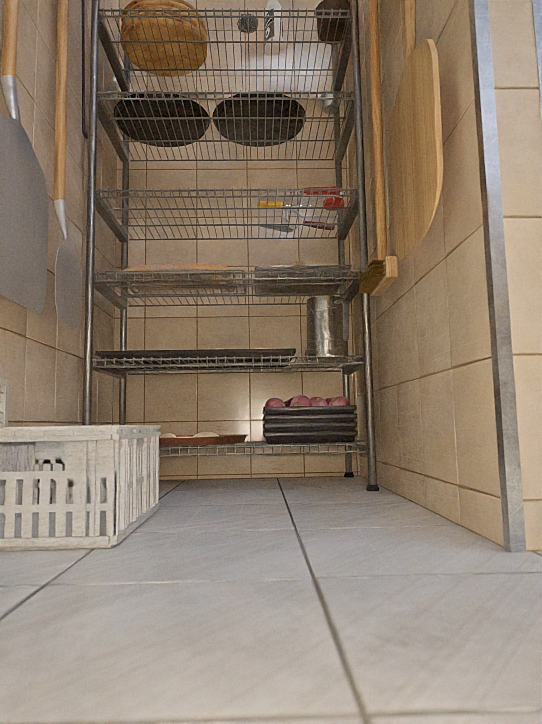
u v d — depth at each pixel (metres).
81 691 0.420
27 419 1.322
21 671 0.457
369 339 1.673
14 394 1.253
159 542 0.958
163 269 1.786
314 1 2.317
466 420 1.012
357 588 0.670
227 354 1.692
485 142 0.914
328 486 1.763
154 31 1.889
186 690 0.419
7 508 0.913
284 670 0.450
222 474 2.079
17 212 1.127
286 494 1.582
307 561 0.815
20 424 1.283
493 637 0.510
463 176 1.008
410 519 1.138
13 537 0.908
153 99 1.748
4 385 1.195
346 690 0.414
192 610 0.600
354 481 1.900
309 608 0.600
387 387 1.632
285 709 0.388
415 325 1.327
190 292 1.946
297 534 1.016
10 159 1.098
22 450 1.229
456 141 1.041
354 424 1.663
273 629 0.540
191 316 2.145
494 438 0.893
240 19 1.859
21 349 1.294
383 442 1.685
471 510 0.994
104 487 1.288
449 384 1.100
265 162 2.227
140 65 2.065
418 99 1.087
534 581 0.686
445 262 1.114
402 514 1.202
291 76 2.143
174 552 0.879
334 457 2.095
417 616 0.569
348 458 2.054
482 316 0.933
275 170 2.224
